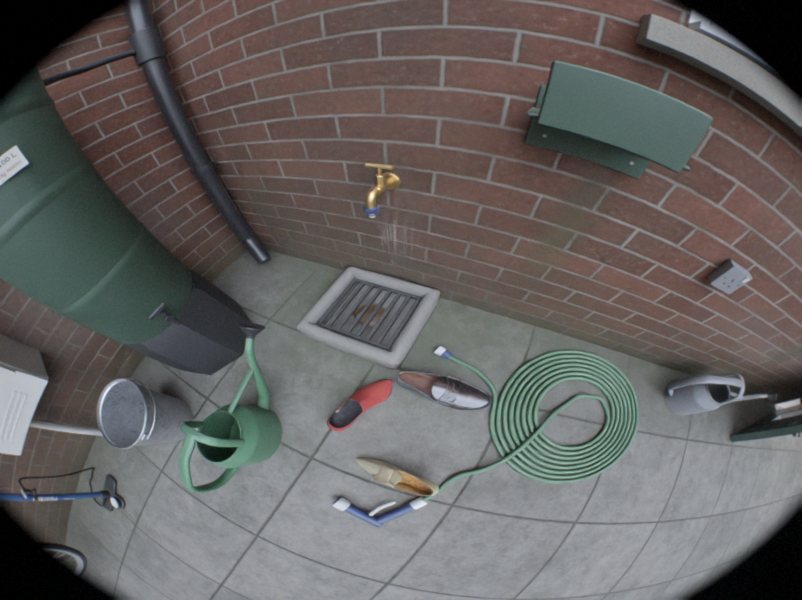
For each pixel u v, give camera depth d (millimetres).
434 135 405
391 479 543
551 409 715
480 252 681
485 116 330
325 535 461
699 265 369
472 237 640
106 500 346
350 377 804
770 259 222
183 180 680
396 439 680
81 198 230
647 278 488
